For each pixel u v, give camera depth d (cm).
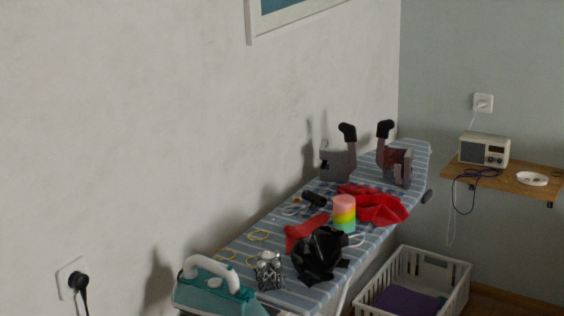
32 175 136.2
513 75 268.8
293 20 210.3
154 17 158.1
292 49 214.4
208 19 175.5
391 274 329.1
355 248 190.6
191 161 180.1
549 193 252.2
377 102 280.7
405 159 219.0
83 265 151.4
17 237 135.8
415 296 289.3
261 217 216.7
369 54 265.3
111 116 152.0
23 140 132.8
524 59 264.2
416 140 261.8
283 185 225.2
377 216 206.7
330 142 249.7
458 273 305.9
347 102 256.0
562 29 252.7
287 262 184.7
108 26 146.4
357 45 254.6
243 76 193.8
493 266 304.8
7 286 135.8
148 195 167.7
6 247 133.9
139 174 163.5
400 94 298.4
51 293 146.2
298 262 176.8
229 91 189.2
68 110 141.1
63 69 138.1
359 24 252.8
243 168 202.4
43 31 132.2
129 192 161.6
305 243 179.0
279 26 203.6
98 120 148.9
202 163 184.4
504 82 271.7
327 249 180.0
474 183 264.5
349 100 257.2
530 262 294.3
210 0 174.8
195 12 170.5
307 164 237.2
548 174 267.0
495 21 264.8
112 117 152.3
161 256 176.4
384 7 269.5
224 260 186.2
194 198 184.2
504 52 267.4
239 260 186.2
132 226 164.7
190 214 183.9
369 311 273.9
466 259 311.0
